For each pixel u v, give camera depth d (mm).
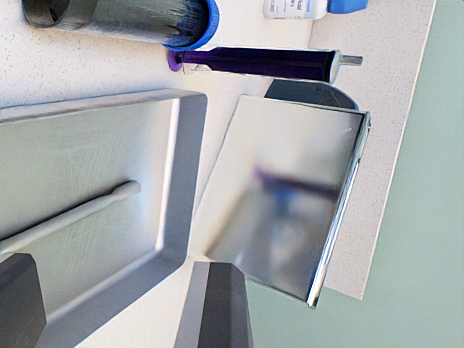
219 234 314
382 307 461
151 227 273
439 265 424
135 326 294
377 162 437
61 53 186
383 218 454
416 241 435
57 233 203
